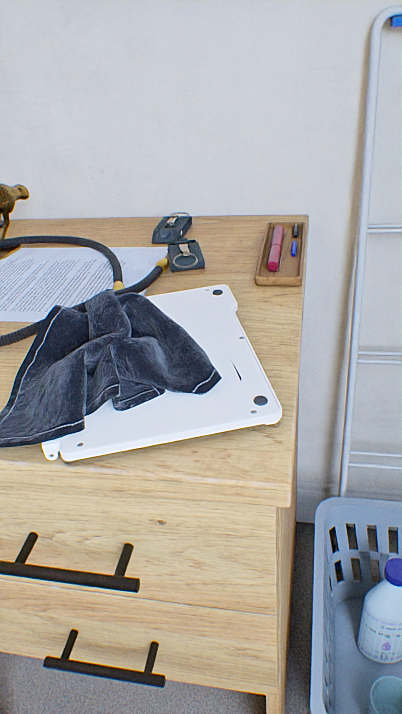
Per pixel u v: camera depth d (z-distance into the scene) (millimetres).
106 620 585
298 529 1232
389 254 862
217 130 802
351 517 984
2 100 835
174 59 758
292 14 700
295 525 1177
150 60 764
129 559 483
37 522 502
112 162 860
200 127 804
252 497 404
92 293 670
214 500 414
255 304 613
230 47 736
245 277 671
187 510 450
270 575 481
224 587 506
